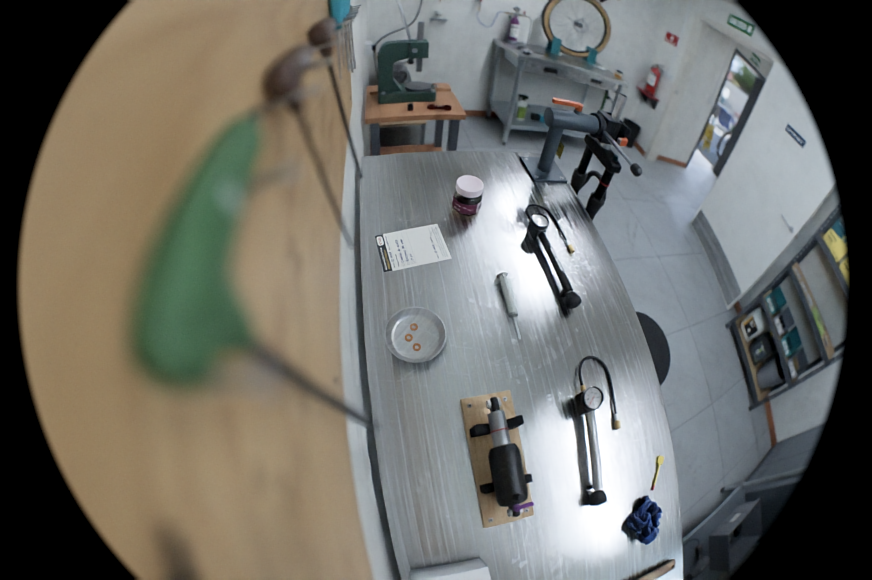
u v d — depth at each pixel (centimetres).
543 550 38.8
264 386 5.3
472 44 215.3
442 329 60.2
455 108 132.5
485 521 42.1
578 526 41.1
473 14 187.8
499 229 77.8
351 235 70.5
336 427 23.5
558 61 184.9
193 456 5.2
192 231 5.1
